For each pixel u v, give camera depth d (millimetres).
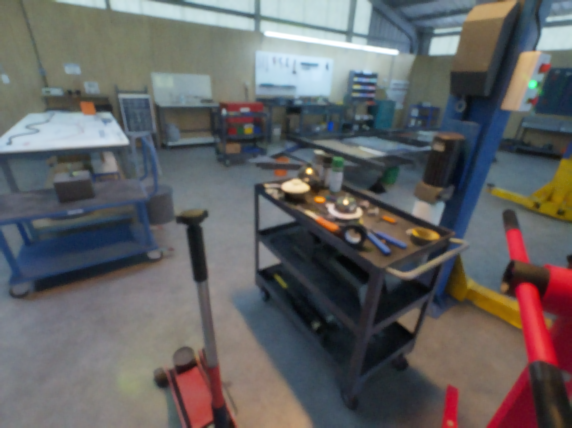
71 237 2344
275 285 1865
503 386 1512
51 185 3207
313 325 1518
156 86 5657
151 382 1442
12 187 2122
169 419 1291
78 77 4972
